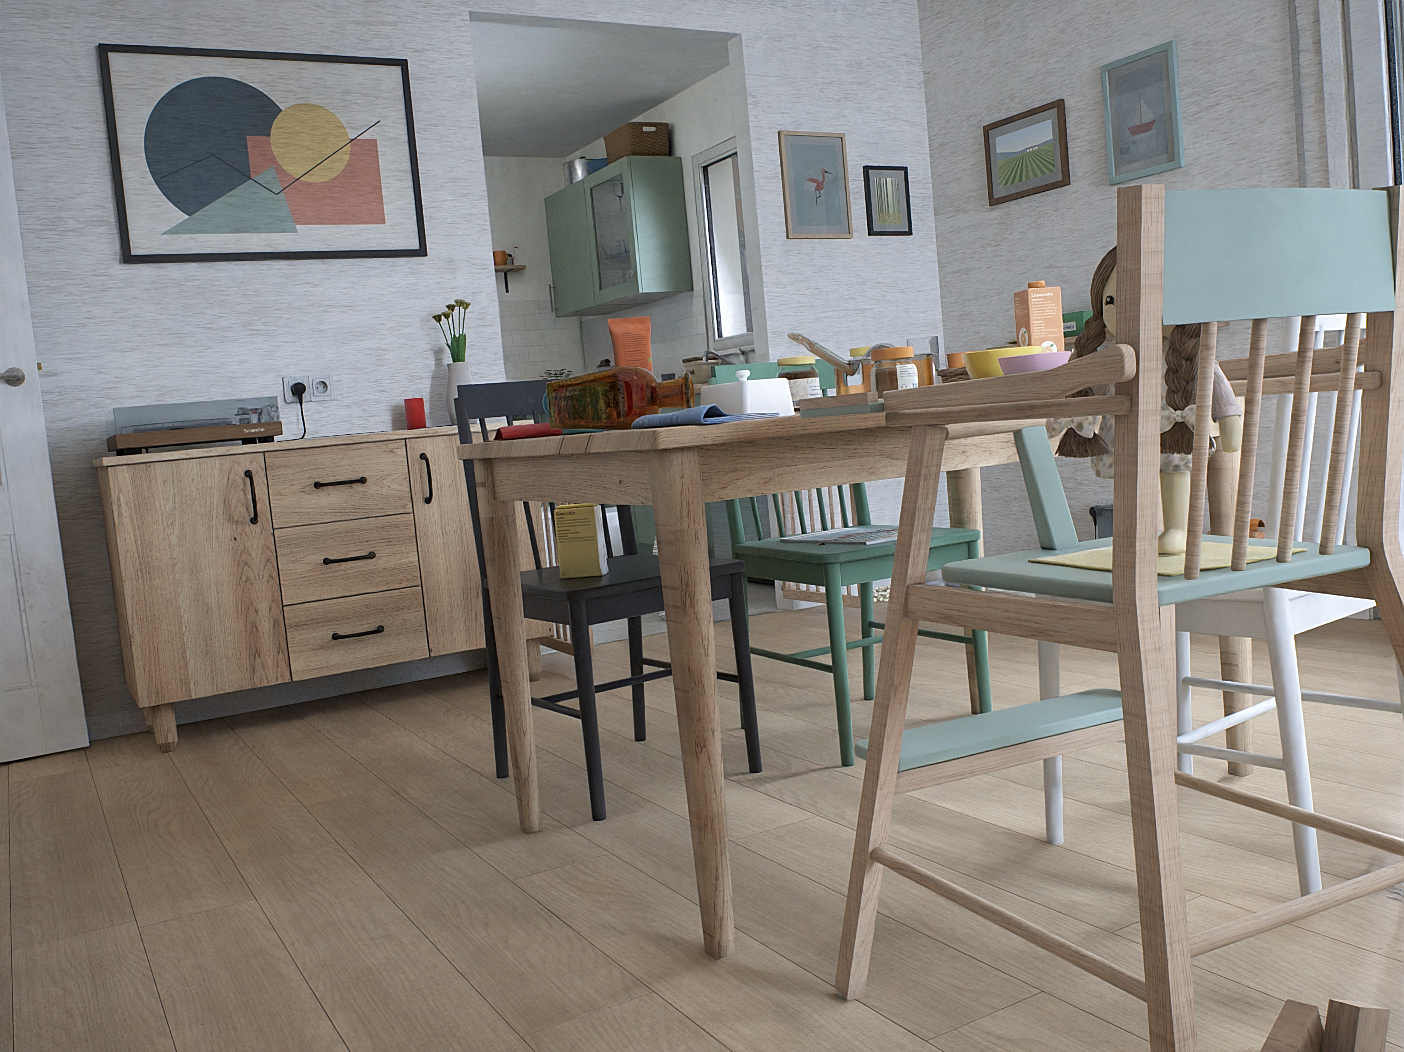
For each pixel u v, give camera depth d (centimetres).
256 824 257.5
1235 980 153.2
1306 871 171.0
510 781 273.4
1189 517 118.6
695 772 171.0
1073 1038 143.4
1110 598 121.4
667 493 166.7
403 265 393.3
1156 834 110.9
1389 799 210.7
